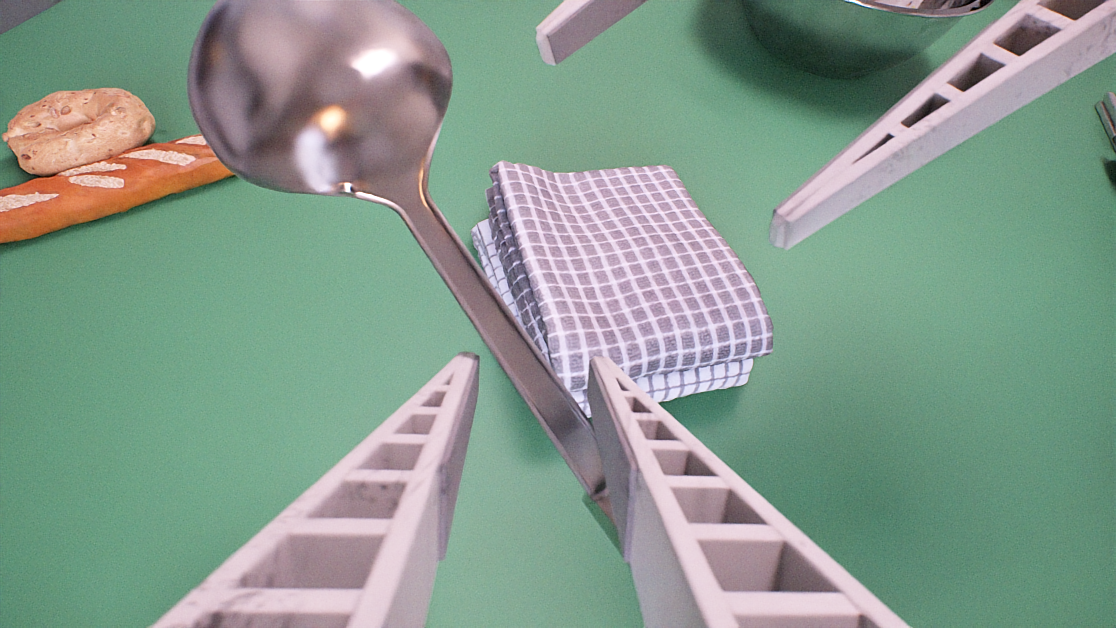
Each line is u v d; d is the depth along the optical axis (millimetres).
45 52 552
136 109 473
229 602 59
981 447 430
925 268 534
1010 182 631
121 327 398
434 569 92
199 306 415
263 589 61
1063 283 547
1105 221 612
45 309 398
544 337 358
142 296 413
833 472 403
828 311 489
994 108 141
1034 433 444
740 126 627
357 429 377
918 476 410
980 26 848
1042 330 508
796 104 666
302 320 419
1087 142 699
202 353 394
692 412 416
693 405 420
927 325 494
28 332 387
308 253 454
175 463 351
